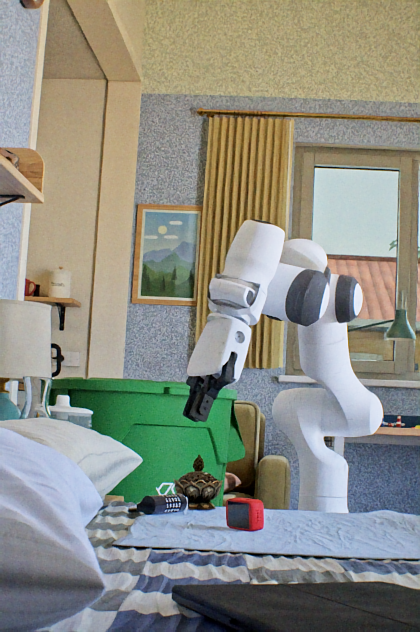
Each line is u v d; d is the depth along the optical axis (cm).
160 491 362.7
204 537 138.9
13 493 61.2
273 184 524.1
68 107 543.8
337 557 126.5
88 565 57.6
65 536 59.1
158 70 542.2
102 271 530.6
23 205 322.6
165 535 138.7
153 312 528.6
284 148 526.8
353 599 83.0
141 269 530.7
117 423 361.9
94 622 77.2
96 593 57.2
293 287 185.4
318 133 532.2
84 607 58.0
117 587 93.8
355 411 240.3
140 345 527.1
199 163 535.0
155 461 362.8
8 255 309.0
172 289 528.4
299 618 73.5
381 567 117.9
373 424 241.2
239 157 529.4
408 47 533.6
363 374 524.9
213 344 176.3
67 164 540.4
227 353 173.7
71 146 541.3
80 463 142.6
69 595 57.5
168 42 543.4
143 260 531.1
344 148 538.1
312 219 536.8
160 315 528.0
